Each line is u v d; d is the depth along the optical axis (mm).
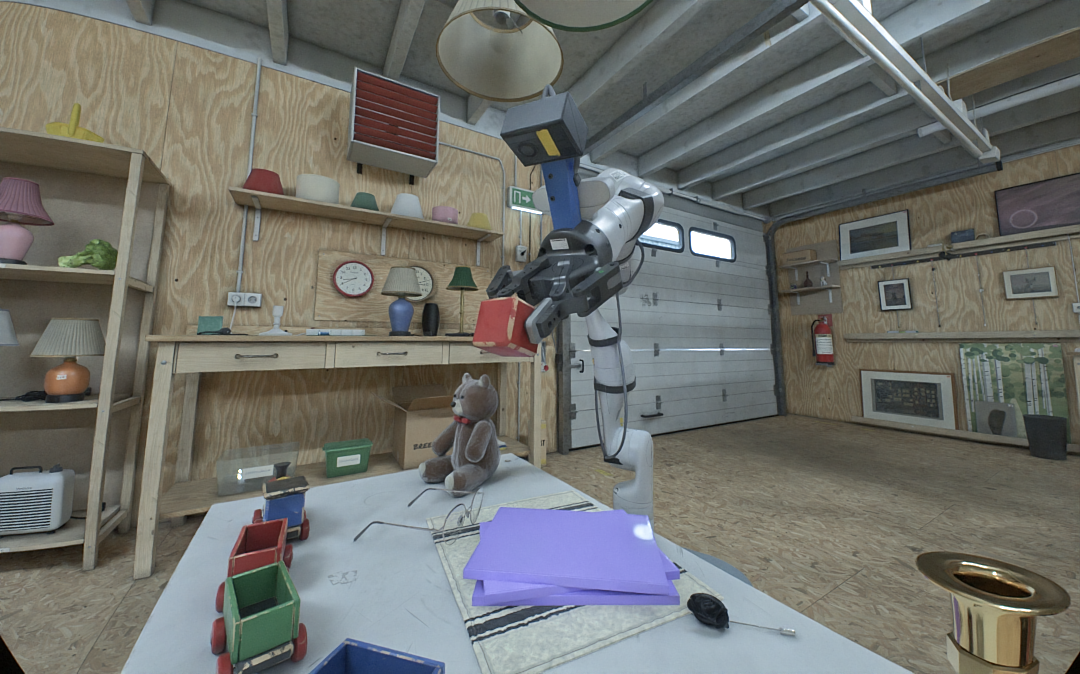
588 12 785
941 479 2487
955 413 3547
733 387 4227
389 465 2079
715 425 4011
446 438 826
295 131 2317
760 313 4639
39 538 1436
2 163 1680
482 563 458
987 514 1961
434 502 706
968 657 158
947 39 2344
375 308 2438
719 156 3727
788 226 4926
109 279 1685
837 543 1685
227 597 364
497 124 3040
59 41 1824
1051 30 2012
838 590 1363
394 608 428
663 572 441
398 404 2310
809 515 1957
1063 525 1796
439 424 2115
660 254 3821
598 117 3164
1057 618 1153
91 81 1879
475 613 416
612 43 2391
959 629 164
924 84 2045
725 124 3029
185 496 1679
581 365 3190
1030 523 1842
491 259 2905
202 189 2067
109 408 1531
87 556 1457
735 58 2335
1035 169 3237
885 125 3128
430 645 376
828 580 1421
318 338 1756
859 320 4241
